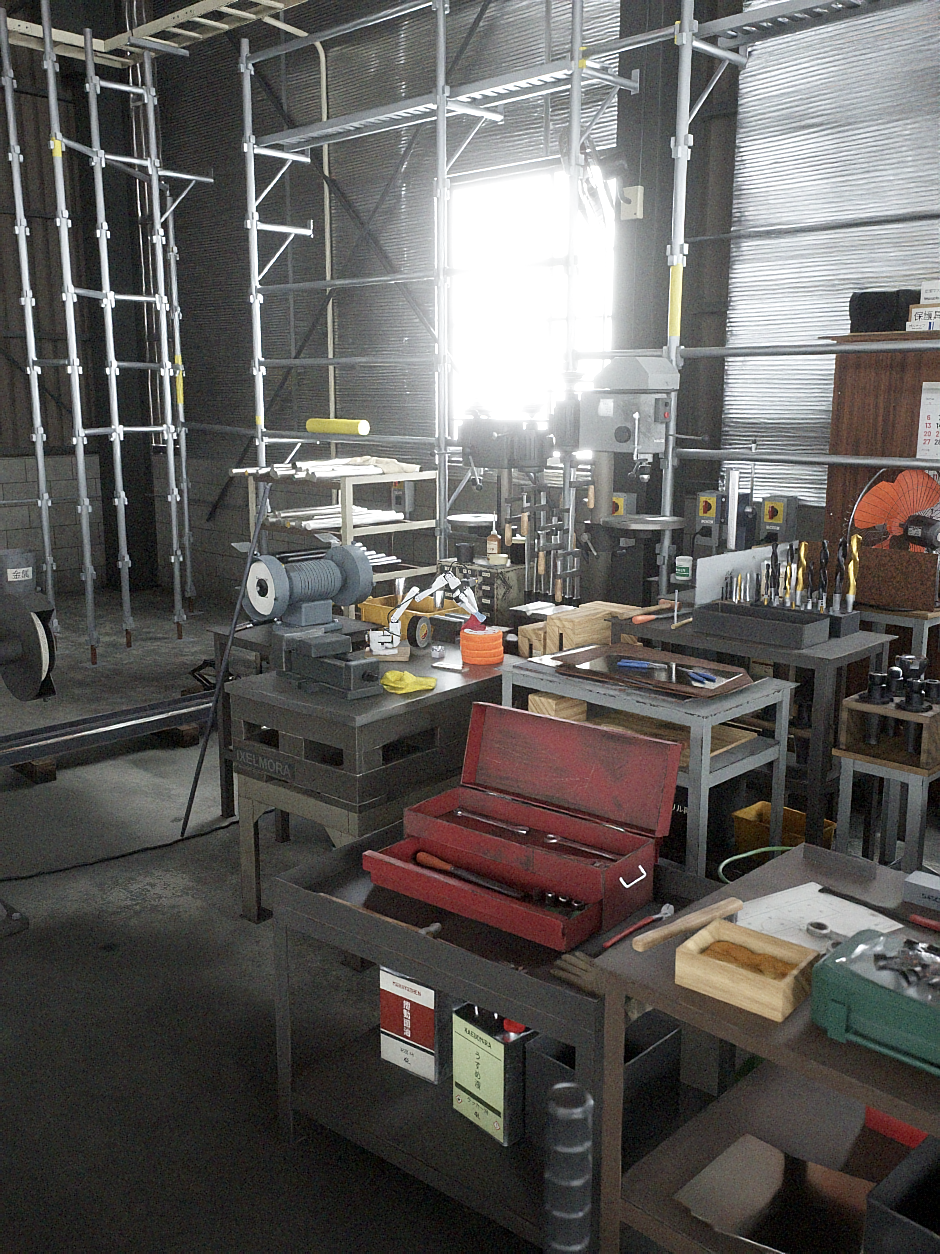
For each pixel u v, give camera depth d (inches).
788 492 232.66
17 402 383.00
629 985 76.95
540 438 204.45
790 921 83.80
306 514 274.22
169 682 277.31
